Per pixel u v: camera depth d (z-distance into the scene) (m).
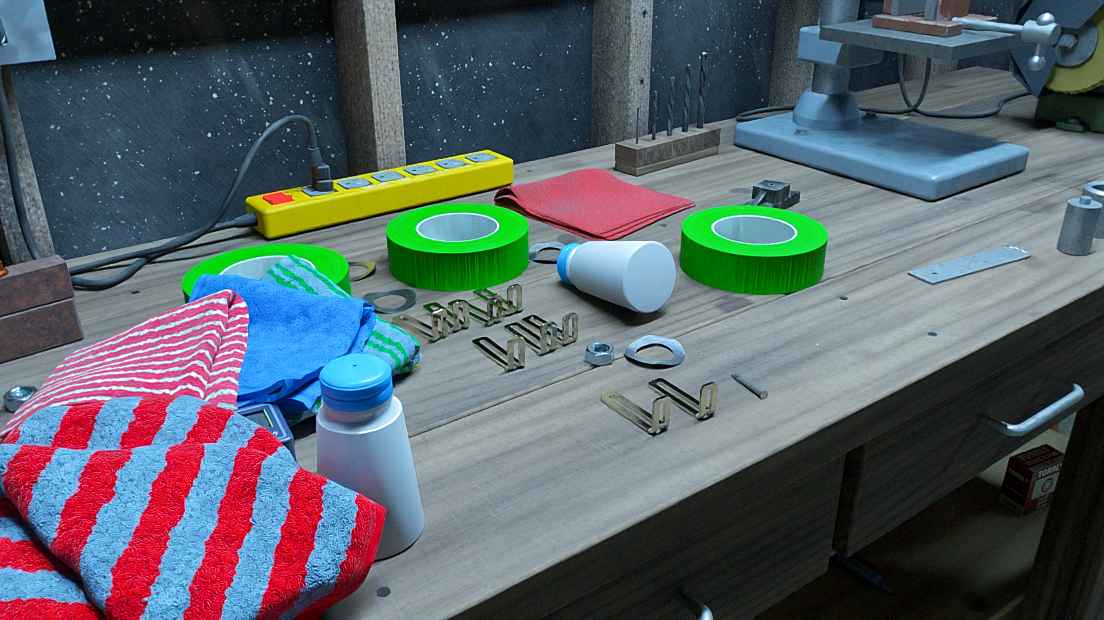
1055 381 0.904
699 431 0.643
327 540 0.469
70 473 0.449
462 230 0.945
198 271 0.804
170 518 0.452
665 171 1.192
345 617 0.484
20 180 0.903
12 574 0.423
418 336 0.775
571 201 1.067
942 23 1.068
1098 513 1.304
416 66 1.214
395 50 1.093
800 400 0.680
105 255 0.939
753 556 0.691
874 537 0.805
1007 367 0.848
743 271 0.841
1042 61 1.030
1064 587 1.376
